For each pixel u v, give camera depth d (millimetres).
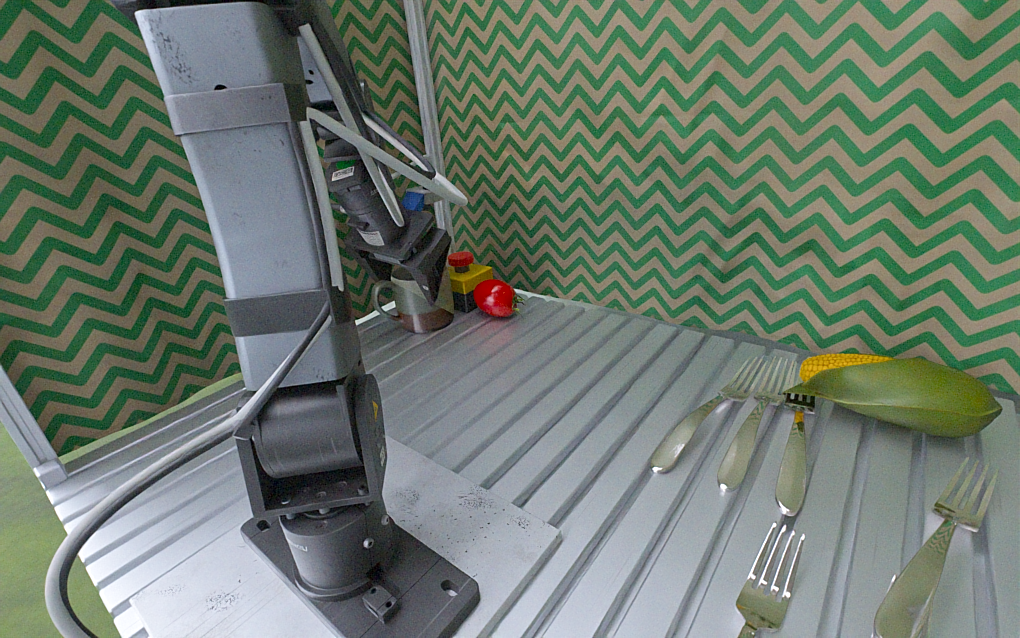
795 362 513
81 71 464
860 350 529
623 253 669
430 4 705
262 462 284
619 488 402
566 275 744
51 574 227
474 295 716
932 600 276
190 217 554
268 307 265
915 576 287
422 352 645
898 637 266
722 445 437
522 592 326
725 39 498
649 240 635
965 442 415
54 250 466
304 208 262
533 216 737
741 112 519
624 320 680
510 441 467
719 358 568
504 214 772
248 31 225
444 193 326
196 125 236
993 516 347
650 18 534
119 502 240
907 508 374
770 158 523
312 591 312
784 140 509
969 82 408
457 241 868
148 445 512
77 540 231
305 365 276
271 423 281
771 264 563
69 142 461
